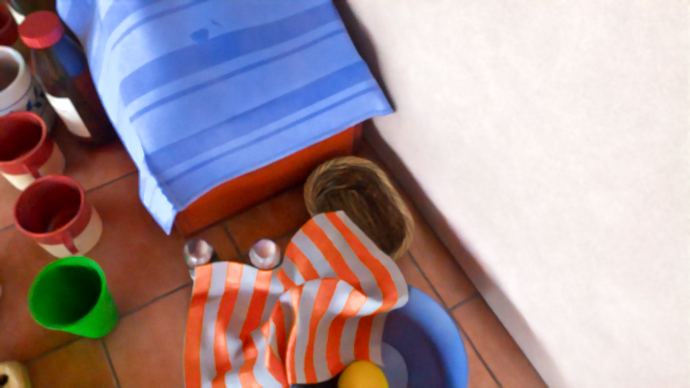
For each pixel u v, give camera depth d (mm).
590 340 528
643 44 336
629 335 471
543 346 617
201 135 589
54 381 630
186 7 600
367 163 735
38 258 709
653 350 450
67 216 735
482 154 560
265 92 613
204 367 644
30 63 886
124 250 719
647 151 369
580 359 559
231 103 602
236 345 646
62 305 630
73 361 642
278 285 681
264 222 748
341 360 637
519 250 576
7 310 671
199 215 699
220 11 610
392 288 626
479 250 658
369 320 658
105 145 806
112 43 604
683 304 398
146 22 585
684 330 408
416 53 590
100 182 772
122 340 658
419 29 563
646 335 451
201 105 591
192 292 688
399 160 755
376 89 673
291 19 654
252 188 716
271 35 639
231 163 627
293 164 723
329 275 640
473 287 710
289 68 627
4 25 876
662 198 375
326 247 668
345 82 646
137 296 687
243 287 694
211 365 645
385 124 745
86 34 690
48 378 631
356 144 772
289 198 769
